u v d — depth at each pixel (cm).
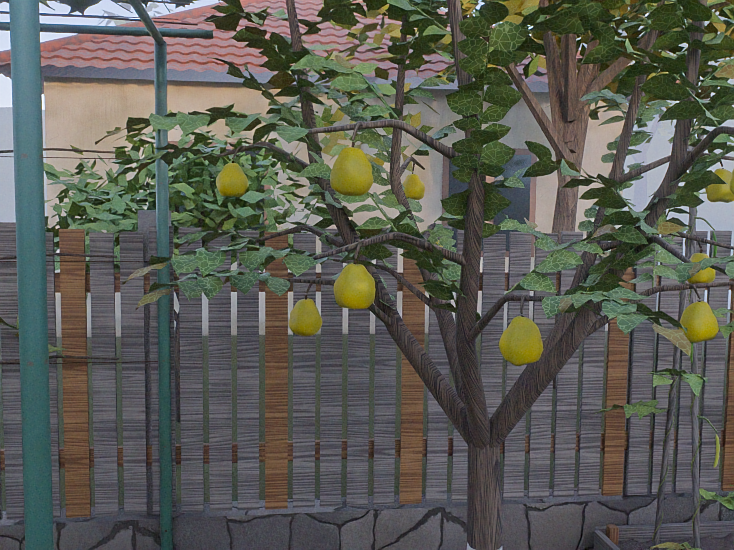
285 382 322.3
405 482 333.2
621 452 345.2
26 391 132.0
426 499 335.1
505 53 148.1
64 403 311.3
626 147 235.8
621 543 334.4
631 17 657.3
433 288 189.6
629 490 347.4
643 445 346.2
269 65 191.0
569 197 670.4
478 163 162.1
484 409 206.5
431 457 333.7
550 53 663.2
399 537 334.9
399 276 246.3
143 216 312.8
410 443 331.9
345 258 189.4
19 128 128.0
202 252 149.2
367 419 328.4
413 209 251.7
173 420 317.6
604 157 243.7
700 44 170.2
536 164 163.6
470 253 175.7
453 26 159.3
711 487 352.6
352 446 328.6
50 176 521.5
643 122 242.7
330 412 326.0
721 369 347.9
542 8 145.1
